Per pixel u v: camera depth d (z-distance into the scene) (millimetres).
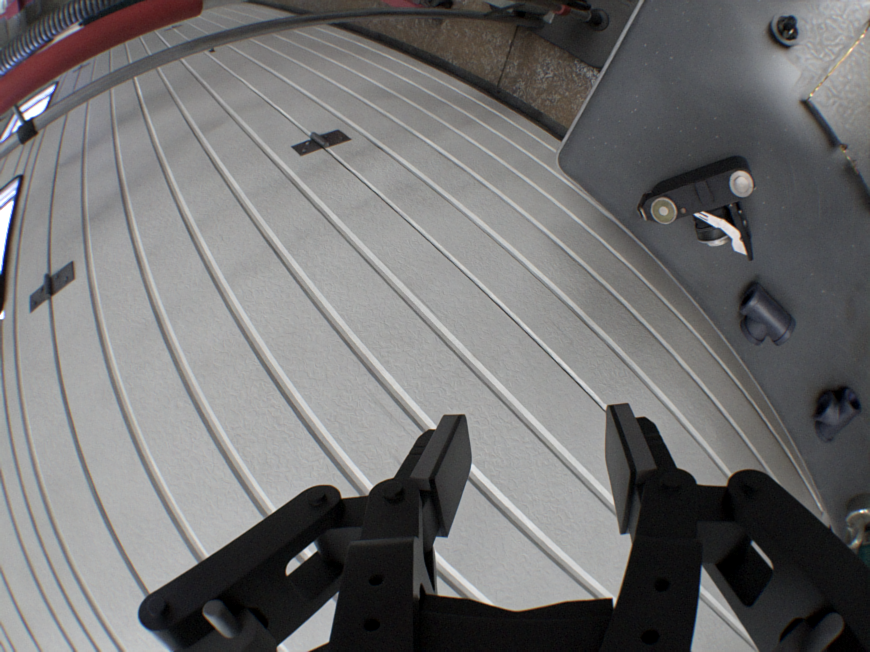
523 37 766
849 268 182
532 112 900
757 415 503
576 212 681
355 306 460
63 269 370
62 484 229
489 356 460
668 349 541
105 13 1372
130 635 165
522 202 655
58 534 193
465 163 689
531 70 818
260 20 1208
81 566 186
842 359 214
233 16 1272
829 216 184
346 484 341
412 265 515
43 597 125
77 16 198
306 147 623
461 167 685
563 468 395
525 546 336
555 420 428
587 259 607
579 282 570
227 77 783
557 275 567
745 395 528
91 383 310
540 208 658
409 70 948
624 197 372
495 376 446
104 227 435
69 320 338
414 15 449
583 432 426
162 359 359
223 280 440
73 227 417
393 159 650
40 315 321
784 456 462
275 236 496
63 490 226
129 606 188
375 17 412
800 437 288
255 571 52
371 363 427
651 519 51
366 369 417
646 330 547
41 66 89
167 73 790
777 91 172
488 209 620
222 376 370
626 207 377
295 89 770
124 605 186
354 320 448
